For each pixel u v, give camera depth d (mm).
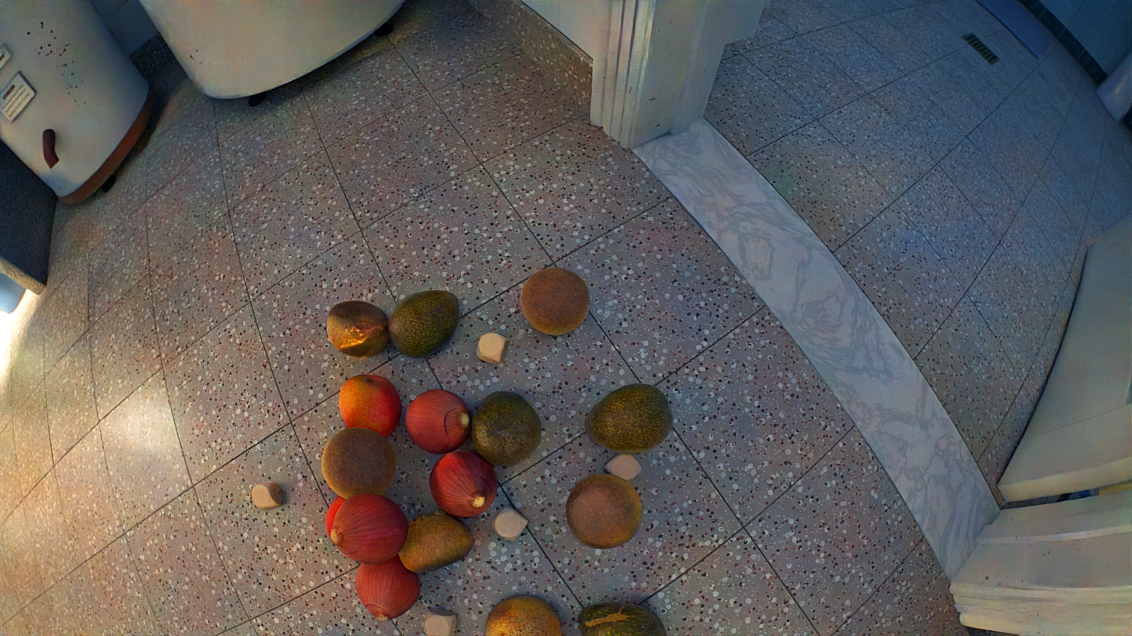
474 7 832
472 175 657
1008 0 1202
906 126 732
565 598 452
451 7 835
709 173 662
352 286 590
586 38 595
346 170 665
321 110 721
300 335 563
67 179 567
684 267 603
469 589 454
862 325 573
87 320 565
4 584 316
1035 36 1078
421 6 841
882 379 544
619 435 458
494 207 635
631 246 613
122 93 605
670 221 629
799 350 560
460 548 416
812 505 486
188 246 618
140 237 629
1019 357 551
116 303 578
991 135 754
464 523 483
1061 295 599
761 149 684
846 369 550
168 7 444
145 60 793
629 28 491
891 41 855
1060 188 716
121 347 548
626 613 397
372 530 362
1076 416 385
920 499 480
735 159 674
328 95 736
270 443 508
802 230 628
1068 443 367
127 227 640
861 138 708
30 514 406
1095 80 1067
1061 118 848
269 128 711
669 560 468
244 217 637
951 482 485
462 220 627
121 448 485
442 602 447
